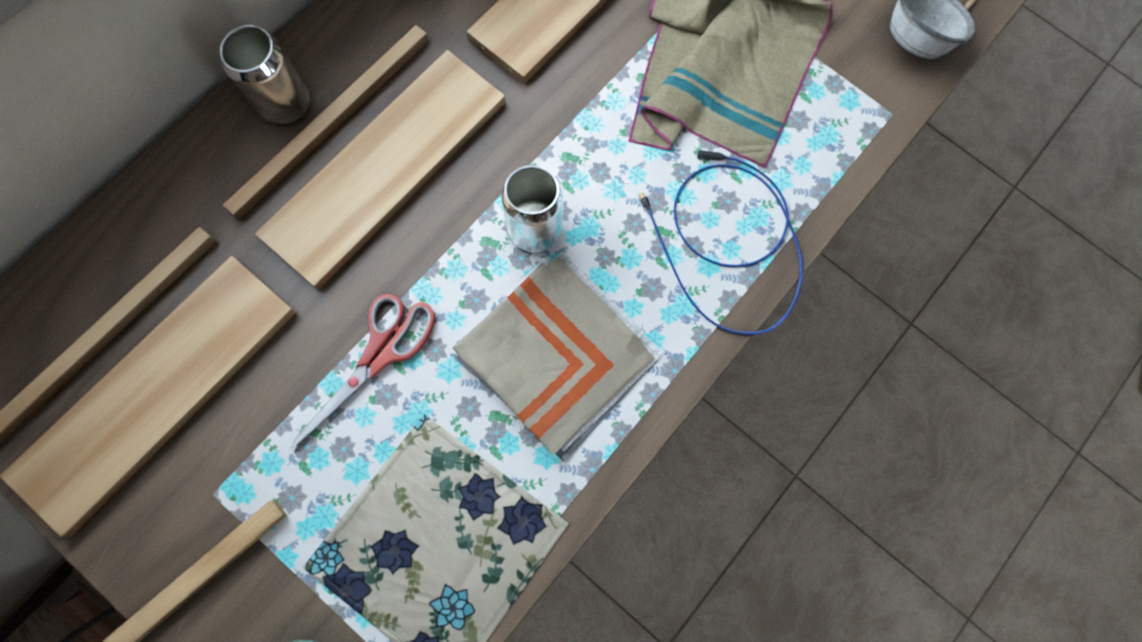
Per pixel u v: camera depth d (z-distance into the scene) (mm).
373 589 758
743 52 923
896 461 1574
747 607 1490
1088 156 1770
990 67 1820
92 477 758
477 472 790
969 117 1783
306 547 766
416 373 815
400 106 874
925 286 1673
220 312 805
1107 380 1637
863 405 1601
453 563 767
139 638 727
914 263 1686
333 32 915
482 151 884
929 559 1527
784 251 868
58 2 681
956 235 1707
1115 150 1777
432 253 850
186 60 841
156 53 802
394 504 779
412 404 806
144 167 861
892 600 1504
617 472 798
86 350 789
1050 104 1801
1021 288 1681
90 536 761
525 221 756
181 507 771
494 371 796
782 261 865
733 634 1477
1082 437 1603
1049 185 1747
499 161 881
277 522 765
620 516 1523
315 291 834
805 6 943
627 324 834
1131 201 1746
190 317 802
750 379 1604
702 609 1486
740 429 1579
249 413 798
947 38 866
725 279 856
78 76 746
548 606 1475
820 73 928
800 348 1626
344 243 830
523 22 908
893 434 1588
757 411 1588
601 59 921
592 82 912
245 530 753
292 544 766
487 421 805
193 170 863
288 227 832
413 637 748
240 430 793
